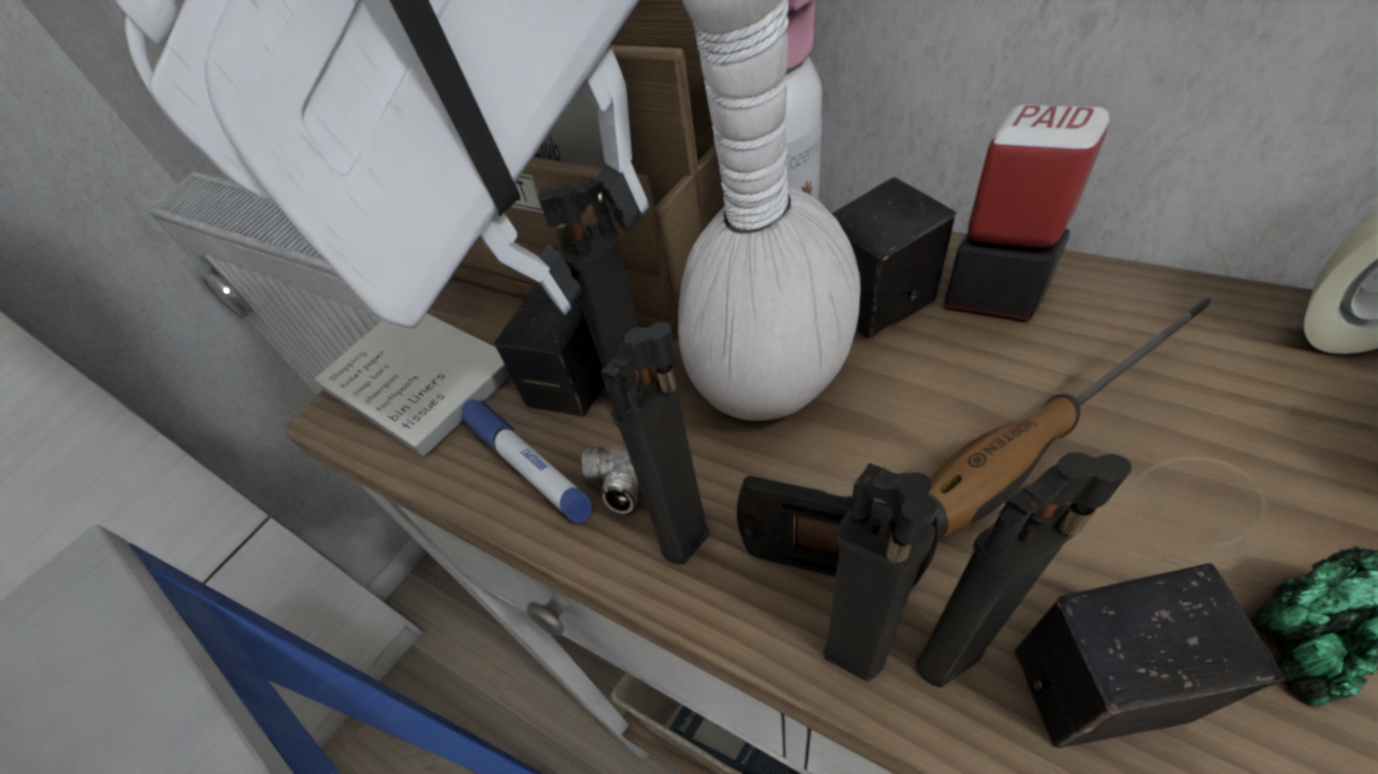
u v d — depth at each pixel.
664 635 0.252
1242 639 0.162
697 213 0.284
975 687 0.213
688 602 0.253
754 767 0.883
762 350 0.226
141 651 0.258
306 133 0.163
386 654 1.314
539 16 0.167
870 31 0.264
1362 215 0.227
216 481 0.861
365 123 0.168
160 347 0.881
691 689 0.366
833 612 0.194
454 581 1.409
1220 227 0.252
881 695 0.219
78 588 0.285
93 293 0.799
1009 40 0.242
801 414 0.281
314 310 0.643
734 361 0.233
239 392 0.989
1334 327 0.226
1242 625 0.163
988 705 0.210
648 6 0.253
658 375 0.182
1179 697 0.160
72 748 0.244
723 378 0.241
